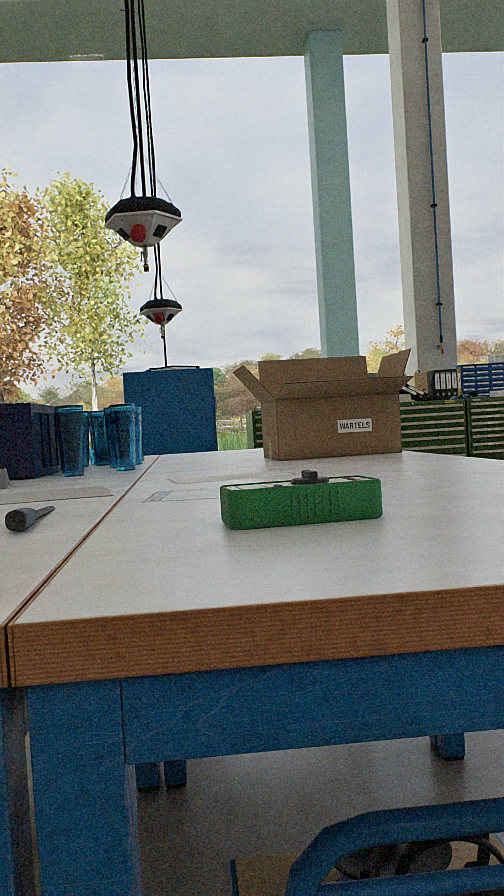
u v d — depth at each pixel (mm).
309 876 643
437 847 1186
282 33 9840
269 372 2642
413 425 7333
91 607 504
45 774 482
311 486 845
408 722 501
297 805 1899
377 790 1950
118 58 10231
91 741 484
